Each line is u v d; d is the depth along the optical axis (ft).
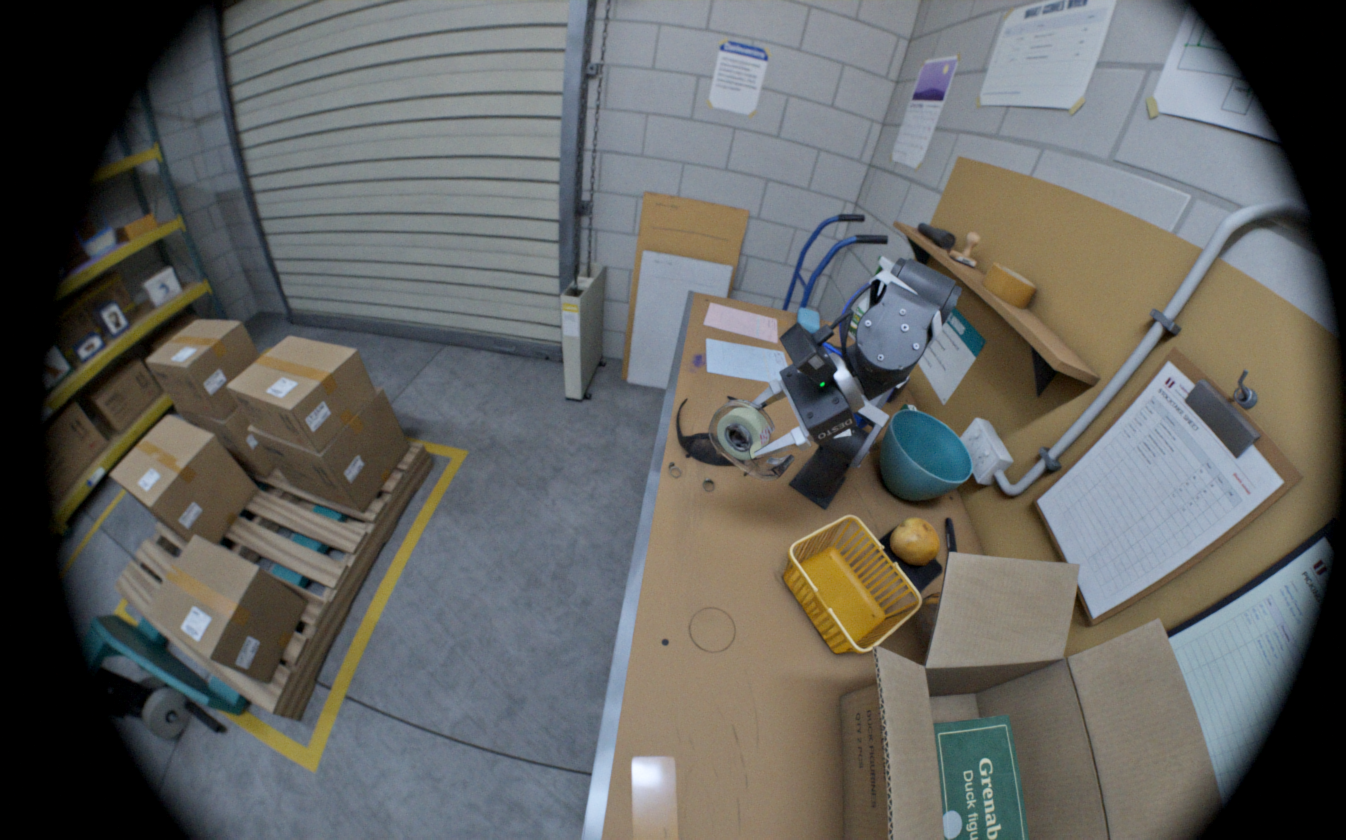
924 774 0.684
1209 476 0.767
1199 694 0.580
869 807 0.915
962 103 2.643
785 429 2.561
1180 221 0.952
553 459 5.706
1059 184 1.702
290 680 2.380
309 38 3.127
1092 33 1.127
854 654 1.525
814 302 6.589
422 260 6.046
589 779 2.895
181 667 1.916
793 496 2.154
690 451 2.230
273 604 2.452
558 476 5.500
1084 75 1.298
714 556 1.804
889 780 0.585
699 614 1.583
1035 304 1.864
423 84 4.023
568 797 2.729
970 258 2.361
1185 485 0.863
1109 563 1.144
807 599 1.694
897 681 0.802
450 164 4.932
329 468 3.245
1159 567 0.906
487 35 3.659
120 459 3.227
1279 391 0.533
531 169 5.056
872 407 1.865
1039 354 1.624
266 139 4.114
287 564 3.123
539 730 3.139
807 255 6.007
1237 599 0.564
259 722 2.177
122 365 3.208
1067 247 1.595
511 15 3.492
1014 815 0.660
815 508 2.115
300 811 1.787
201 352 2.594
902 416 2.317
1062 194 1.588
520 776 2.772
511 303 6.658
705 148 4.982
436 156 4.837
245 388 2.689
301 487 3.768
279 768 1.974
